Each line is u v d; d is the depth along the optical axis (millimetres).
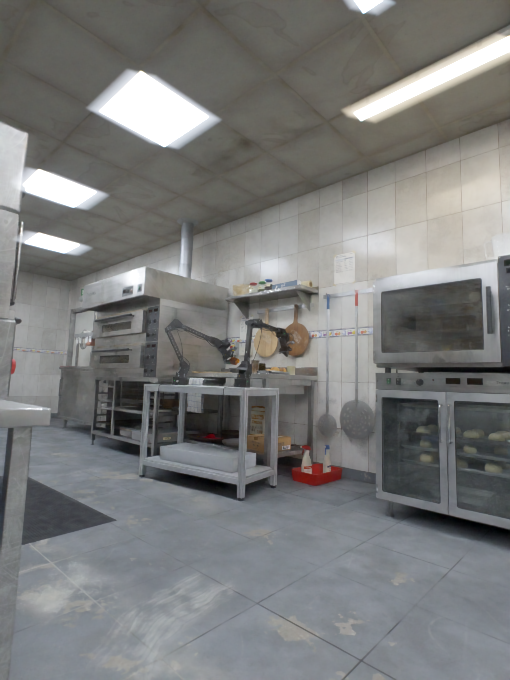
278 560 1769
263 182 3824
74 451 4213
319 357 3701
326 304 3711
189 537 1998
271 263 4250
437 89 2565
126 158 3482
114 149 3350
